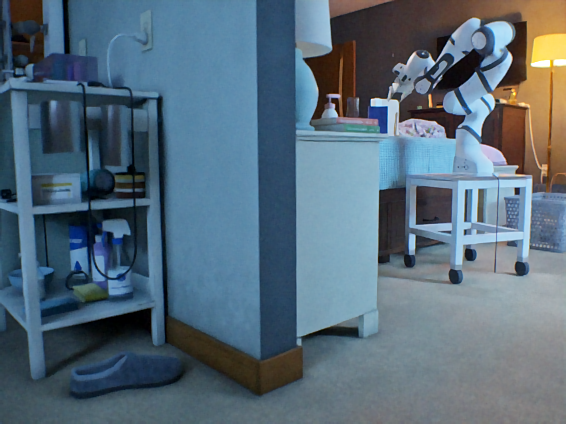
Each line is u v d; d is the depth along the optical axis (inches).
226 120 45.77
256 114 42.34
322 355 53.77
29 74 73.06
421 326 62.34
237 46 43.59
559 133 180.38
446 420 39.86
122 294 55.74
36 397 44.29
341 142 53.36
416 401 43.18
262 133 42.84
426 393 44.61
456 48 83.57
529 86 187.27
